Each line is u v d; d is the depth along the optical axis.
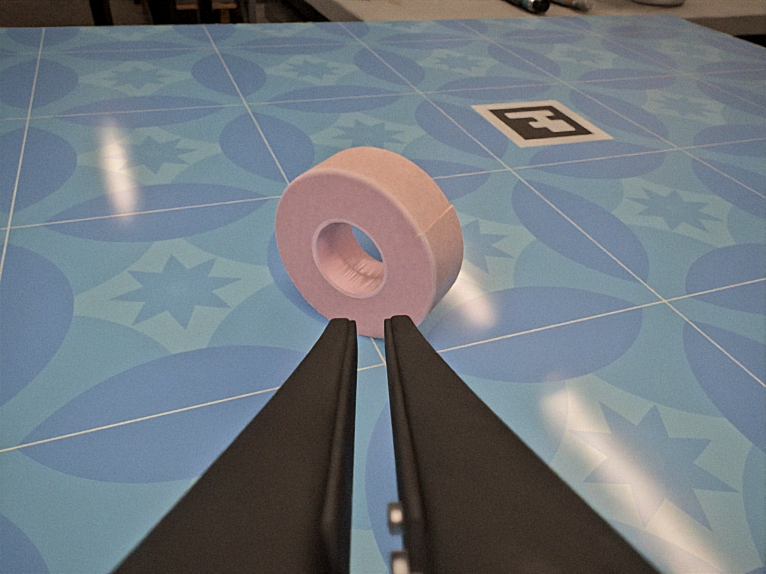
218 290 0.255
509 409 0.213
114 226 0.288
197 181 0.330
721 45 0.656
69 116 0.386
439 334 0.242
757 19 0.906
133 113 0.398
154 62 0.482
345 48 0.551
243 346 0.229
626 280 0.282
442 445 0.053
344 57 0.529
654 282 0.283
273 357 0.225
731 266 0.299
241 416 0.202
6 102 0.397
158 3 1.439
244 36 0.558
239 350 0.227
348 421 0.065
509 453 0.051
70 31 0.531
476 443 0.053
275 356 0.226
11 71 0.442
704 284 0.284
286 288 0.259
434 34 0.612
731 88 0.534
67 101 0.406
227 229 0.293
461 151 0.387
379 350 0.232
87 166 0.334
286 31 0.582
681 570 0.169
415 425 0.059
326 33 0.586
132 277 0.258
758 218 0.341
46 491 0.175
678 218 0.335
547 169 0.374
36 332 0.227
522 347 0.239
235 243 0.284
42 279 0.252
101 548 0.163
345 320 0.106
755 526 0.182
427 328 0.245
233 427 0.198
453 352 0.234
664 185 0.367
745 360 0.243
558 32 0.654
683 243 0.313
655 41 0.651
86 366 0.215
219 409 0.203
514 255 0.293
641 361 0.238
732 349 0.248
